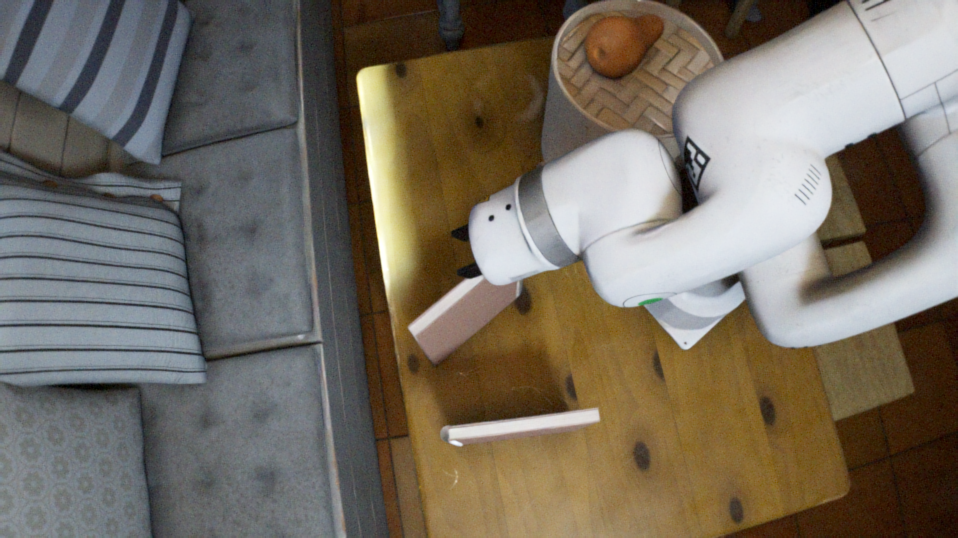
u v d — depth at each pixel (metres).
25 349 0.687
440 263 0.761
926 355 1.439
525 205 0.409
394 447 1.427
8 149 0.848
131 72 0.989
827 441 0.673
